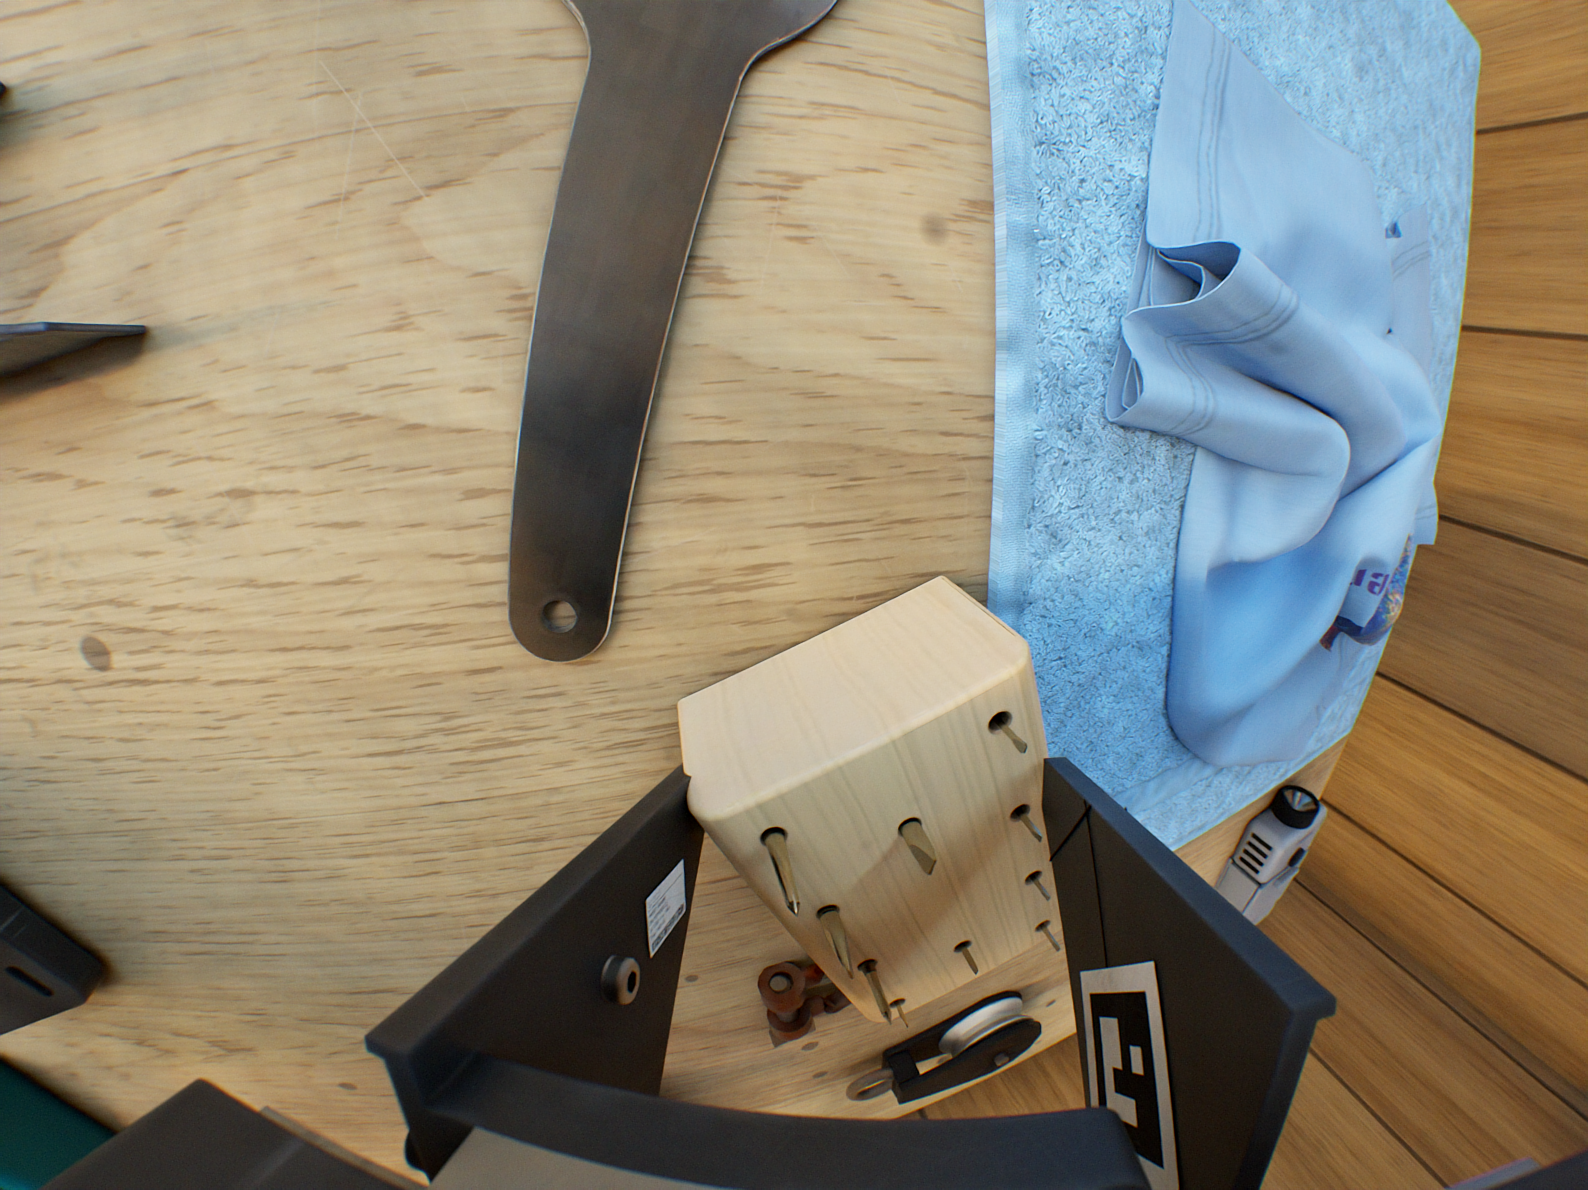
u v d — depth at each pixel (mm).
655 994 70
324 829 102
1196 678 161
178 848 89
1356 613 158
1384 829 332
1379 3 113
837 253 100
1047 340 116
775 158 90
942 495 125
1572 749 200
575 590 103
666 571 111
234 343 69
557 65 72
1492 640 254
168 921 92
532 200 80
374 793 104
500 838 118
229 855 95
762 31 78
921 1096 210
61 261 50
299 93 59
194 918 95
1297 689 209
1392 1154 176
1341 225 123
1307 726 237
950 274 108
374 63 62
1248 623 171
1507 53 162
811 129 90
